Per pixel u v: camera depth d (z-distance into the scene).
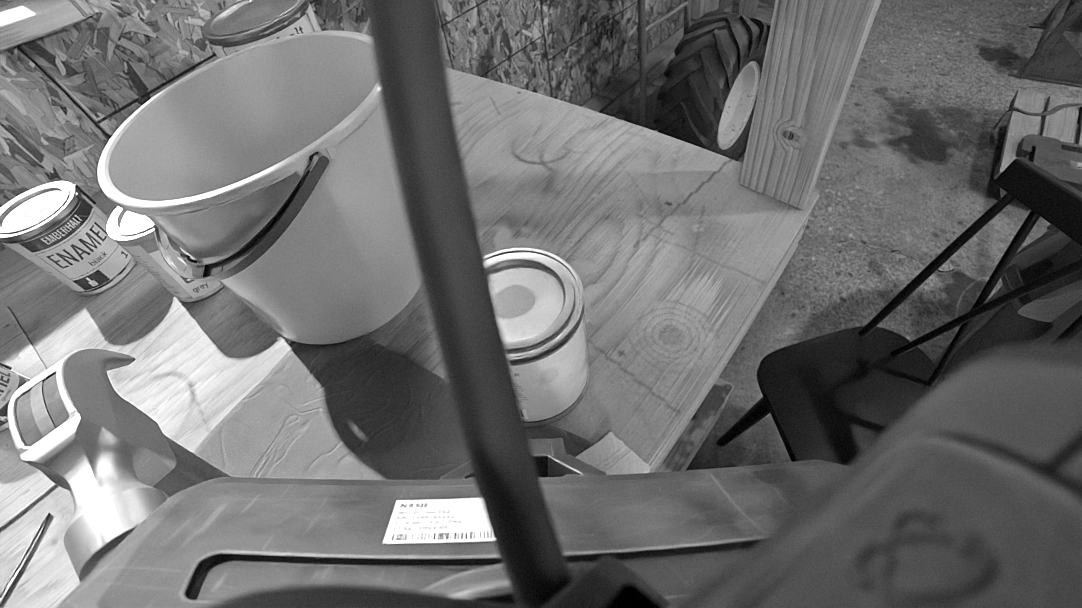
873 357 1.062
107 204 0.794
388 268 0.511
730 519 0.118
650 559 0.109
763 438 1.452
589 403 0.487
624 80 2.046
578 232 0.614
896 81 2.415
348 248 0.452
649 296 0.549
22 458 0.133
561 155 0.702
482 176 0.694
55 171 0.768
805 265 1.789
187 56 0.841
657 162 0.673
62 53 0.712
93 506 0.125
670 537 0.113
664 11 2.094
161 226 0.387
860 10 0.398
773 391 1.049
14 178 0.734
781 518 0.117
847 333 1.104
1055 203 0.691
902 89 2.370
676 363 0.500
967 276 1.680
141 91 0.811
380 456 0.477
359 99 0.534
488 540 0.112
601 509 0.125
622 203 0.634
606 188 0.653
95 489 0.131
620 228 0.610
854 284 1.718
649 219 0.614
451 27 1.286
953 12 2.784
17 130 0.713
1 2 0.716
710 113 1.574
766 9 2.353
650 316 0.535
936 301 1.637
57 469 0.134
